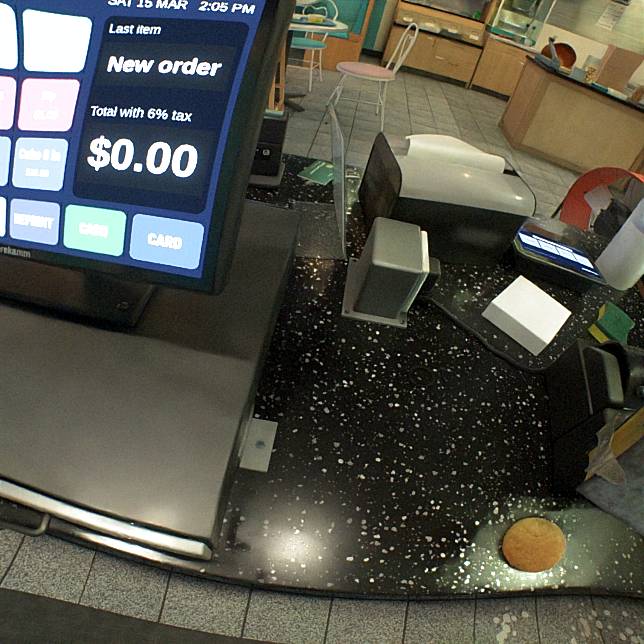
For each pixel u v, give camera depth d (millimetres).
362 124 2801
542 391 516
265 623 831
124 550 312
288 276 543
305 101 2961
